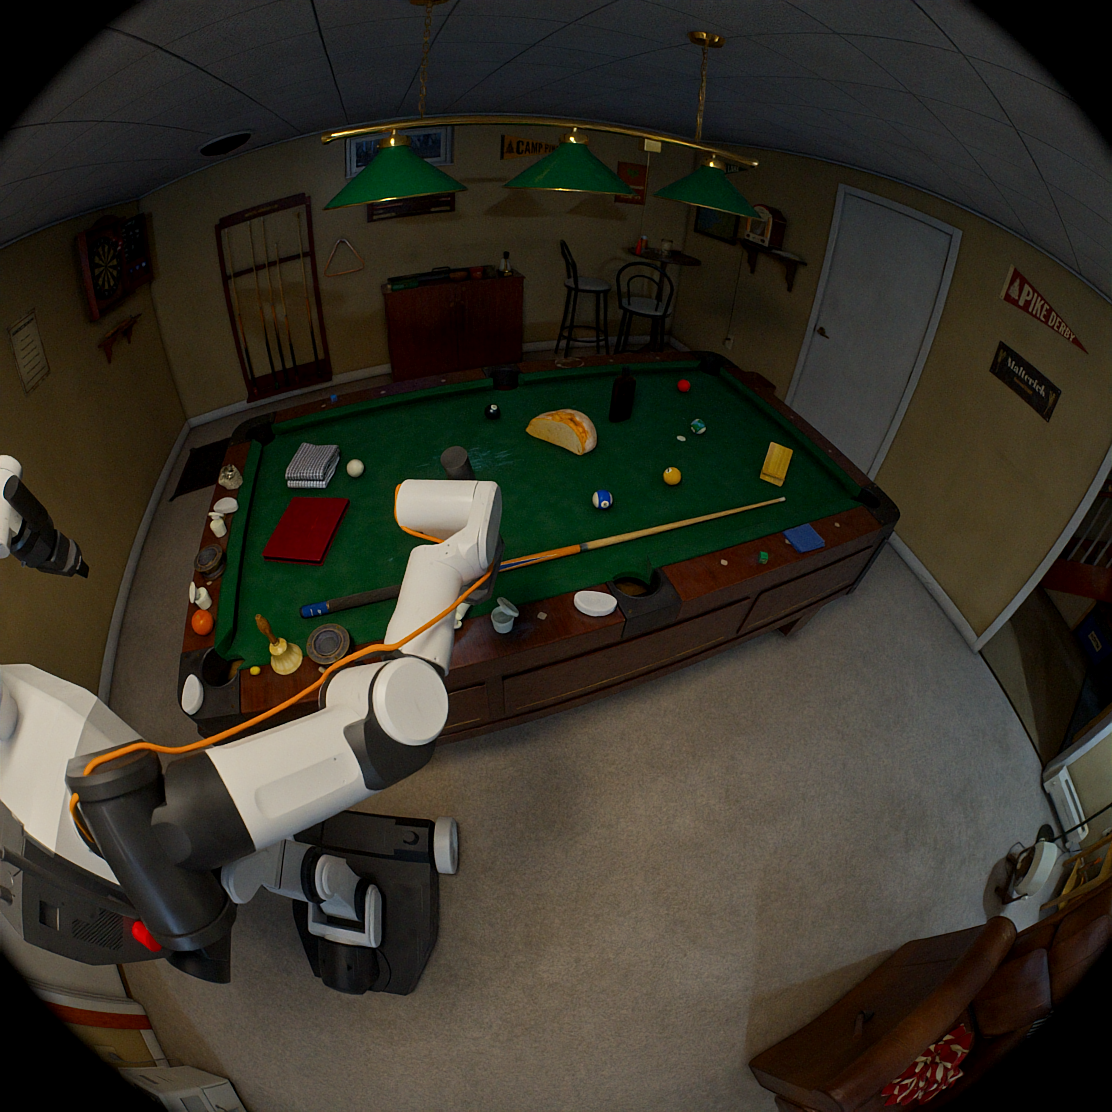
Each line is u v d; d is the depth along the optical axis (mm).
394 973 839
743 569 1155
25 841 90
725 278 3268
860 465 2597
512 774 1517
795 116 1132
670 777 1523
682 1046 747
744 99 1130
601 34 689
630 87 1340
